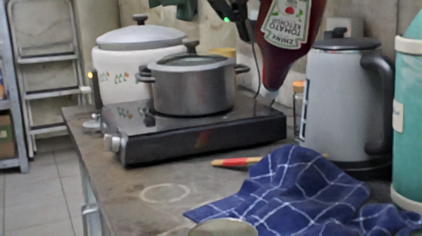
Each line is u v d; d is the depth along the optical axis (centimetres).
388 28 98.2
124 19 334.1
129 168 101.2
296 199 77.7
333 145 89.5
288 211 73.9
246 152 106.3
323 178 81.4
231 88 112.6
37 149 375.7
